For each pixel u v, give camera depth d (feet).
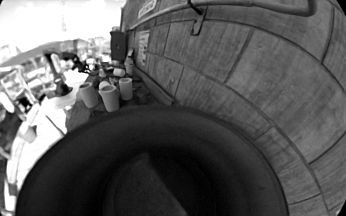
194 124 0.804
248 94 0.634
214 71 0.878
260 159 0.455
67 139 0.244
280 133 0.398
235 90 0.740
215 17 0.586
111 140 0.549
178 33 1.091
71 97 1.458
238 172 0.623
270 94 0.452
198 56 0.981
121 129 0.565
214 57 0.817
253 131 0.641
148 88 2.184
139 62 2.756
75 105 1.056
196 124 0.798
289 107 0.313
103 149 0.514
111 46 3.267
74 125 0.804
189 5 0.539
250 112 0.649
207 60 0.902
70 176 0.229
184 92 1.392
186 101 1.409
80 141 0.313
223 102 0.891
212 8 0.546
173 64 1.417
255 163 0.477
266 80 0.456
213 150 0.919
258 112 0.586
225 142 0.747
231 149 0.712
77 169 0.294
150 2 1.288
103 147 0.505
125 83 1.349
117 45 3.397
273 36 0.262
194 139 0.999
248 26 0.399
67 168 0.220
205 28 0.744
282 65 0.296
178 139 1.045
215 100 0.974
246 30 0.428
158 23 1.374
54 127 1.155
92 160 0.431
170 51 1.375
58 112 2.783
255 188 0.378
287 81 0.295
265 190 0.280
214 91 0.954
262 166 0.416
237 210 0.384
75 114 0.934
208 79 0.976
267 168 0.368
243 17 0.379
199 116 0.760
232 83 0.747
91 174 0.429
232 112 0.822
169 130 0.887
